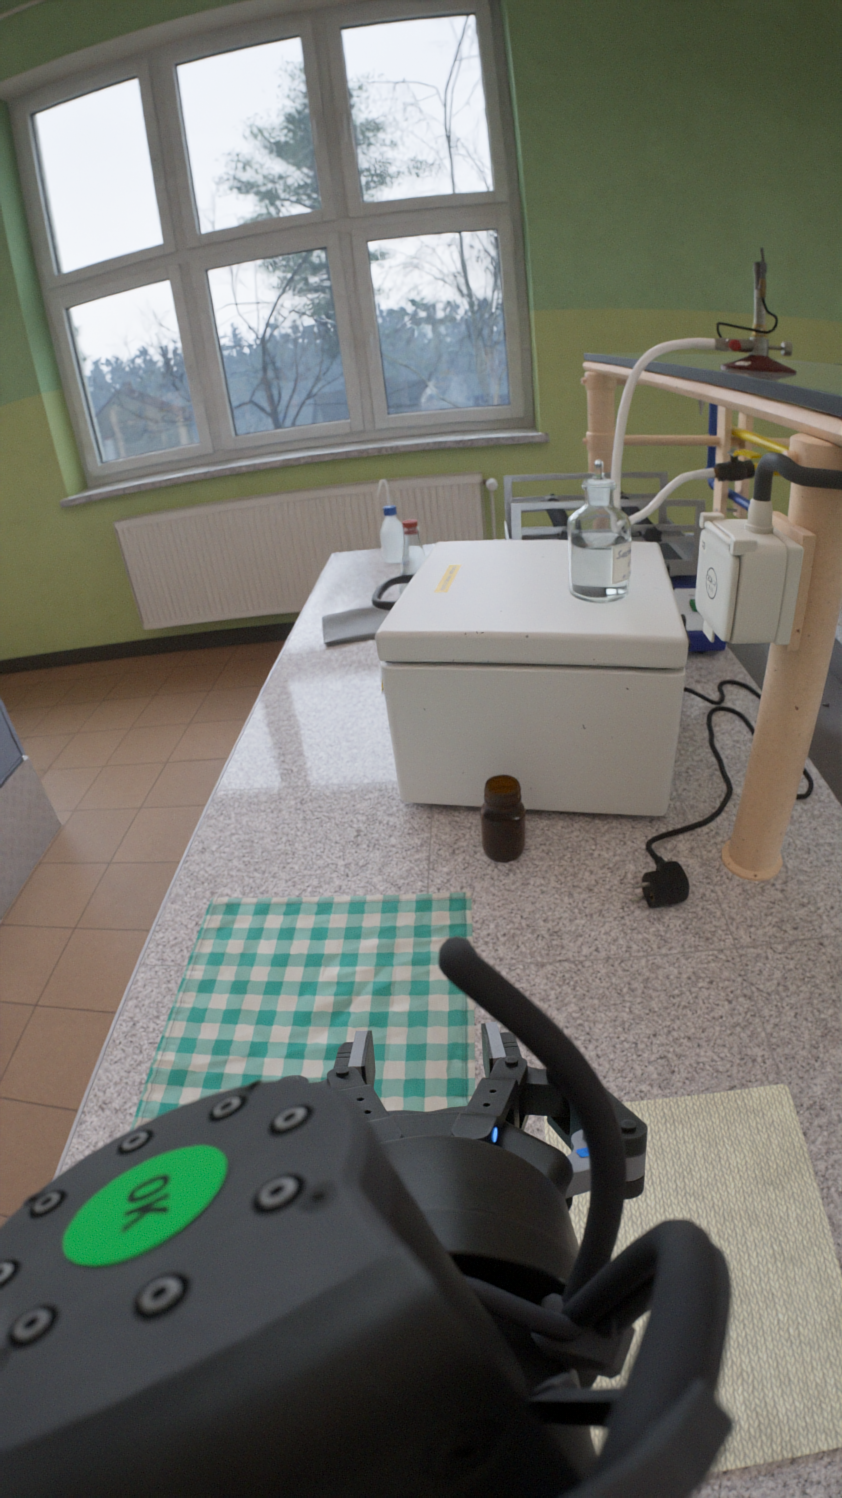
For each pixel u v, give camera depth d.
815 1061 0.480
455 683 0.698
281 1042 0.563
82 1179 0.080
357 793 0.857
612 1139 0.107
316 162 2.279
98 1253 0.059
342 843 0.780
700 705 0.948
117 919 1.921
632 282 2.391
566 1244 0.126
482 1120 0.186
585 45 1.780
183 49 1.918
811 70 1.698
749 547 0.451
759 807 0.616
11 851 2.038
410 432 3.053
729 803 0.763
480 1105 0.200
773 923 0.608
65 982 1.723
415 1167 0.139
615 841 0.734
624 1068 0.508
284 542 3.069
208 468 2.985
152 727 2.885
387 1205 0.064
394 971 0.619
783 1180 0.402
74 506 3.083
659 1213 0.402
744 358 0.675
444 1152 0.145
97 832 2.290
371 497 2.935
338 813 0.827
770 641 0.494
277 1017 0.586
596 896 0.671
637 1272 0.084
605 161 2.086
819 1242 0.358
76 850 2.215
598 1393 0.052
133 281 2.589
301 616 1.383
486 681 0.689
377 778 0.879
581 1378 0.112
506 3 1.690
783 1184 0.400
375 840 0.779
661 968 0.586
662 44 1.737
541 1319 0.097
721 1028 0.524
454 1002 0.584
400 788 0.804
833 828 0.704
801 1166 0.408
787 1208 0.384
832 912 0.606
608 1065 0.513
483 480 2.890
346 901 0.701
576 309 2.486
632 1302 0.089
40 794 2.227
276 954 0.649
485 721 0.717
